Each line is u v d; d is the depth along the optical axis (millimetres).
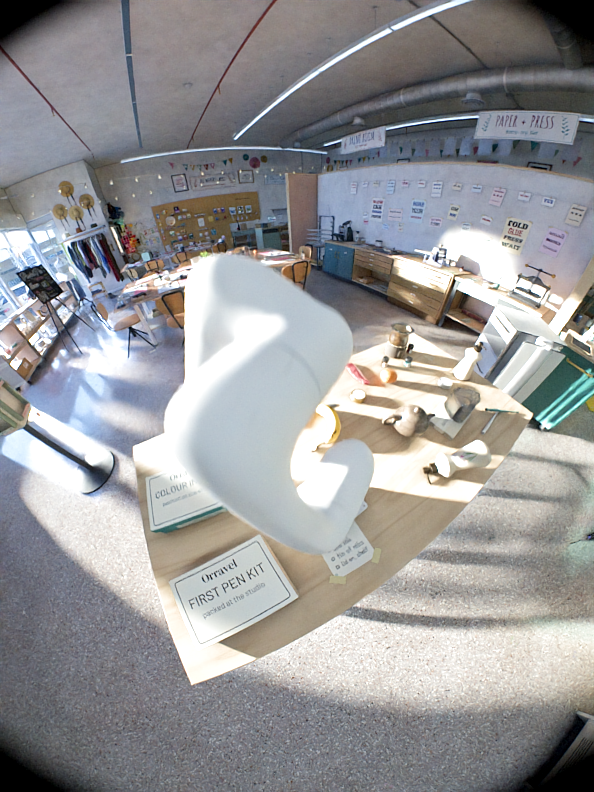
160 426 1691
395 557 384
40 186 2411
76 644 574
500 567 845
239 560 351
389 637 711
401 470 526
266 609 290
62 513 1118
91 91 933
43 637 539
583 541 786
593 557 694
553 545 838
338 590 349
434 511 443
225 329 166
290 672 625
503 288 1945
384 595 861
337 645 710
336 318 162
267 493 111
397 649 664
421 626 724
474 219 1914
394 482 505
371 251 3031
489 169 1421
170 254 4149
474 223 1943
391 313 2955
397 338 787
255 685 577
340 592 346
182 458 101
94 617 707
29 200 2451
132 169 3809
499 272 2008
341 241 3612
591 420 1441
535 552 845
